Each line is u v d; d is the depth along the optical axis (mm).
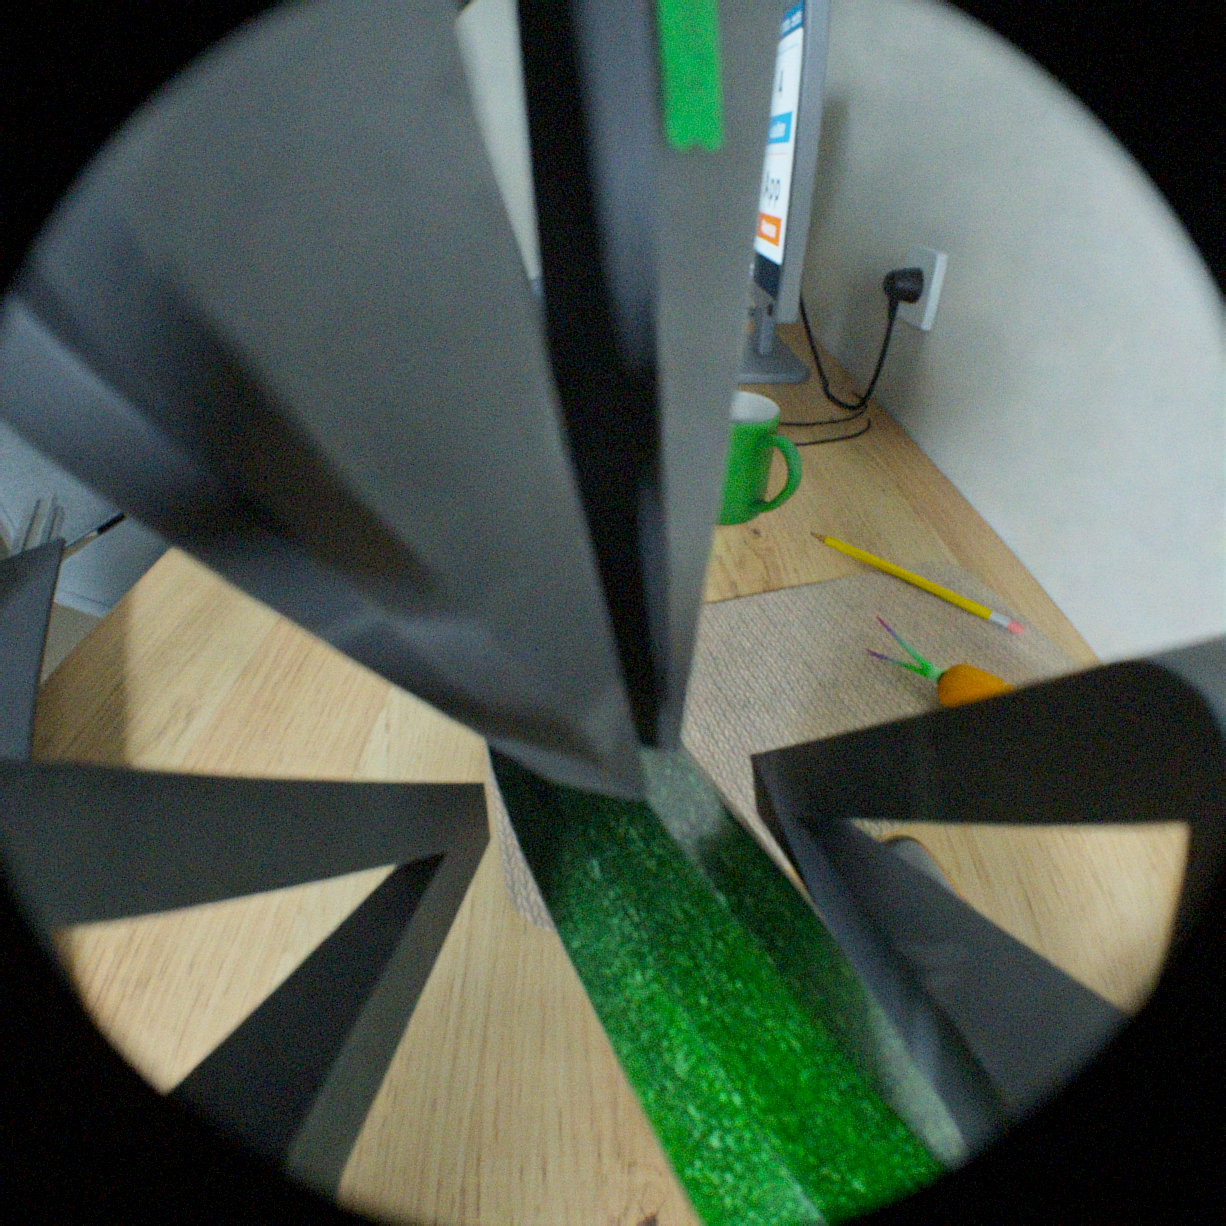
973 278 530
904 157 653
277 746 328
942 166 566
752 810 291
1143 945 222
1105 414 371
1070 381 406
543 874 80
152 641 400
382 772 315
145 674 373
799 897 74
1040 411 444
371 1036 54
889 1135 51
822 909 72
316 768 316
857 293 837
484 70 1476
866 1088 55
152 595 445
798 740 325
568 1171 177
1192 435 296
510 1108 194
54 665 1418
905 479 586
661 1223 162
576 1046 211
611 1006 69
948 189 560
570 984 230
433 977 232
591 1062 207
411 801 70
